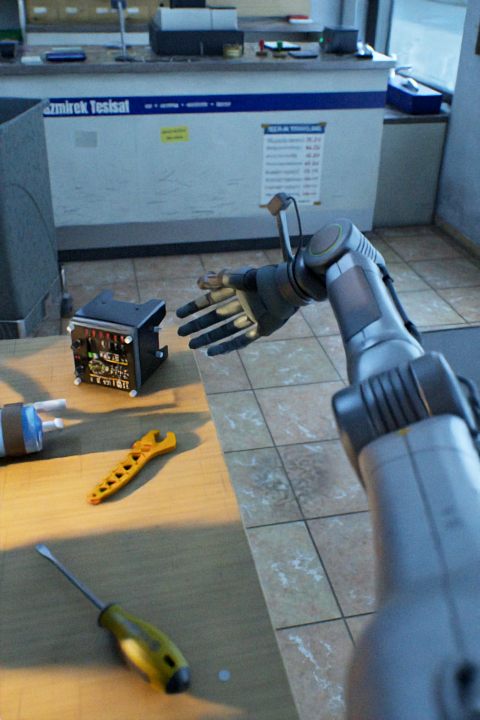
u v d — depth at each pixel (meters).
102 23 4.658
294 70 3.240
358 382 0.589
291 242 3.696
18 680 0.597
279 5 5.053
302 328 2.937
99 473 0.831
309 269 0.852
